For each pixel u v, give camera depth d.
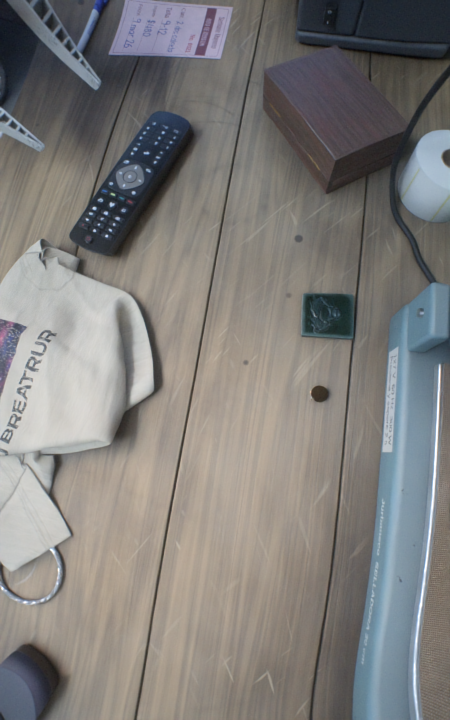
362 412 0.370
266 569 0.342
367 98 0.388
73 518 0.356
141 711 0.316
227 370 0.383
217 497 0.357
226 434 0.369
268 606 0.334
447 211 0.391
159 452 0.367
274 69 0.400
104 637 0.331
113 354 0.365
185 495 0.358
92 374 0.356
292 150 0.439
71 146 0.451
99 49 0.490
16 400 0.354
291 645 0.326
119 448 0.369
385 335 0.387
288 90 0.392
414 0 0.414
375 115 0.382
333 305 0.389
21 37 1.665
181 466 0.364
